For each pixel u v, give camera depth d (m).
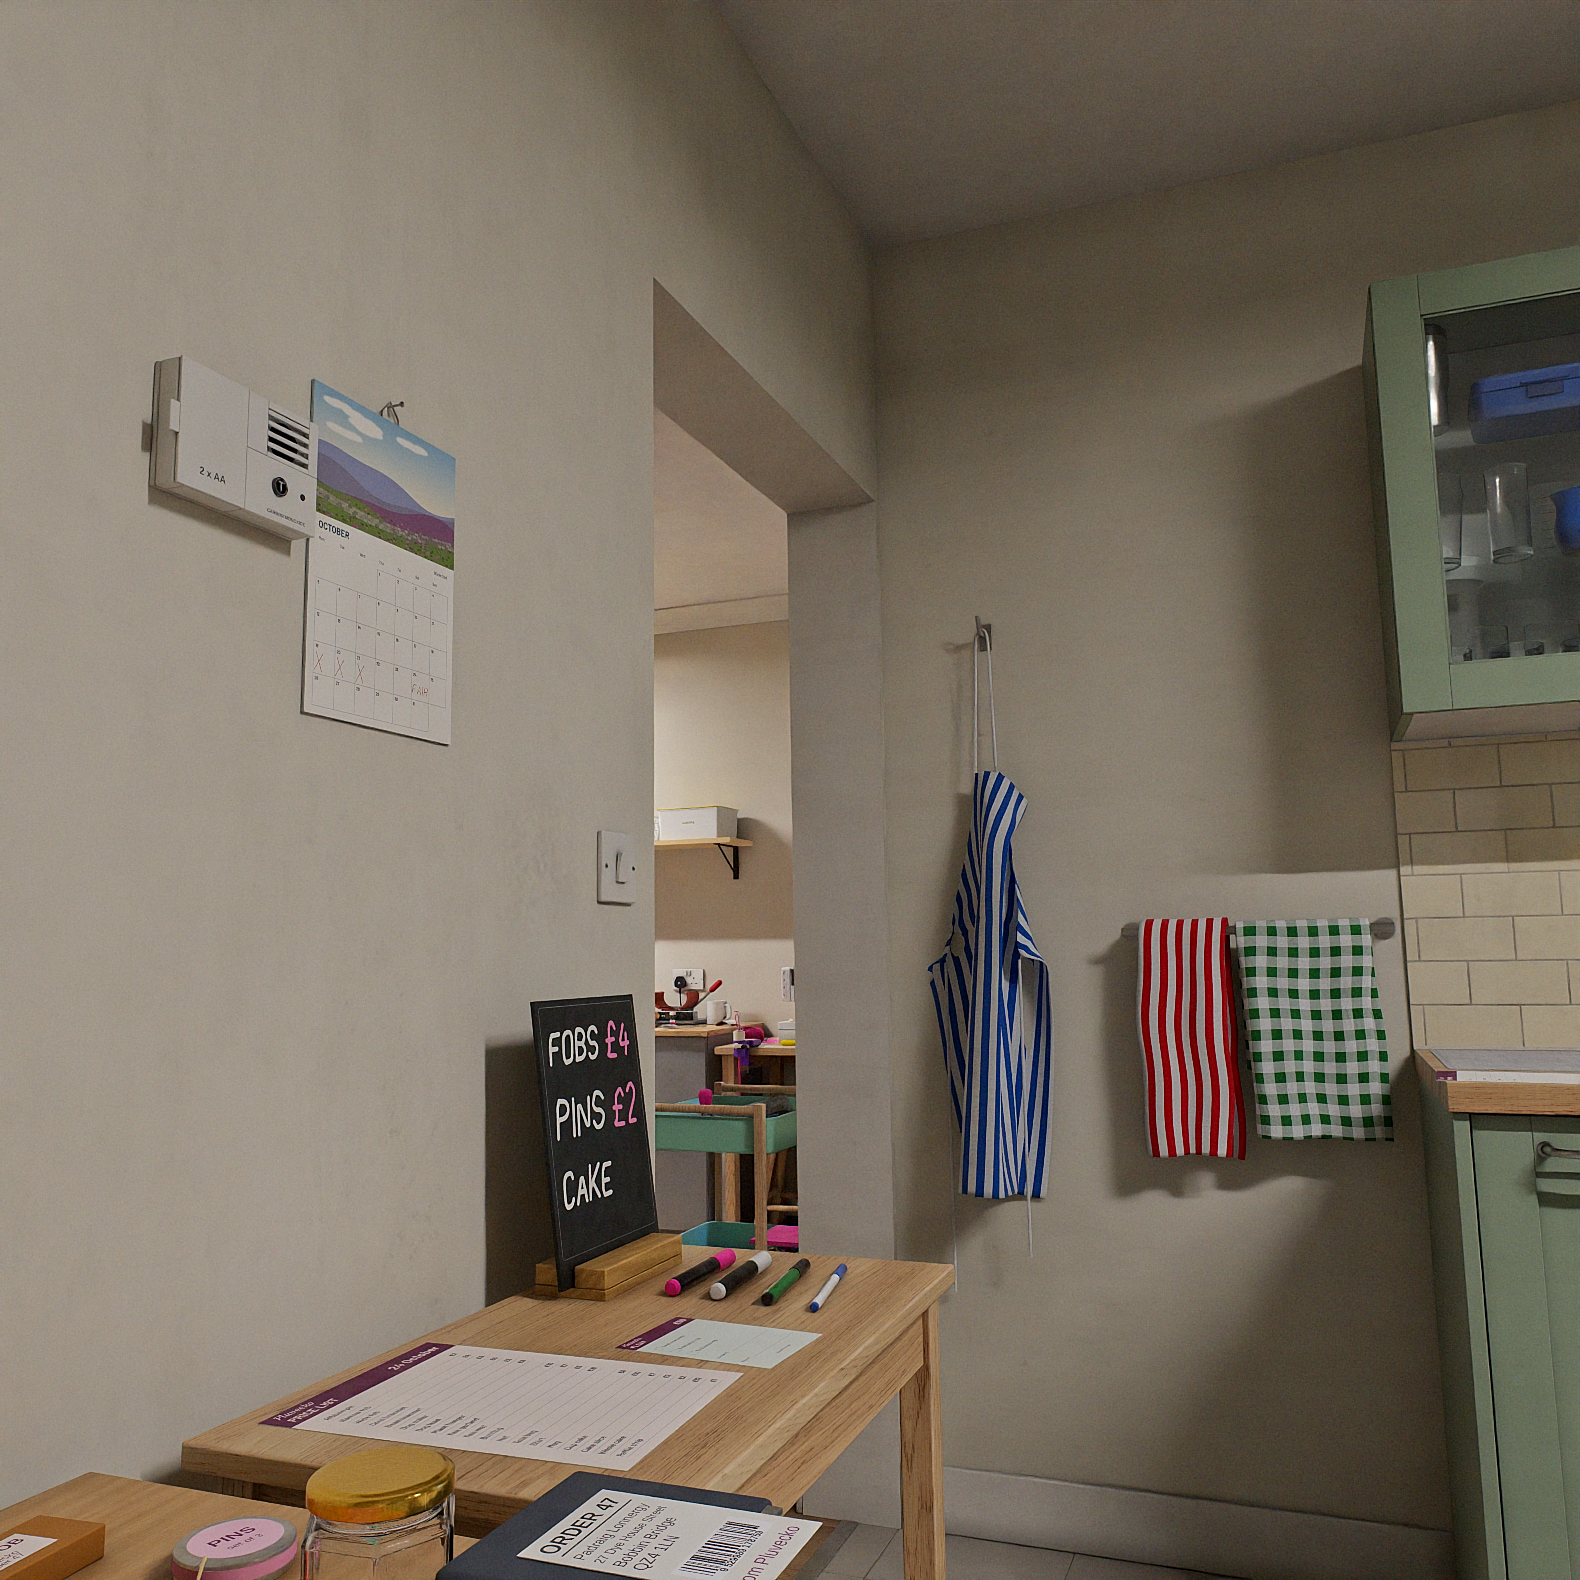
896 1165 2.627
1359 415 2.471
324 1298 1.122
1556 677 2.008
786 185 2.390
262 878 1.086
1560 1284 1.694
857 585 2.781
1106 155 2.545
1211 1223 2.402
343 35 1.250
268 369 1.129
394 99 1.318
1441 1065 1.984
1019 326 2.737
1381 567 2.318
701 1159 4.966
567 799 1.544
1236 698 2.493
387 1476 0.606
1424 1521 2.227
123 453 0.982
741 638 5.781
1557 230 2.383
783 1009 5.510
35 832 0.894
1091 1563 2.371
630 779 1.693
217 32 1.098
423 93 1.364
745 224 2.189
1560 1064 1.957
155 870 0.985
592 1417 0.964
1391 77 2.328
